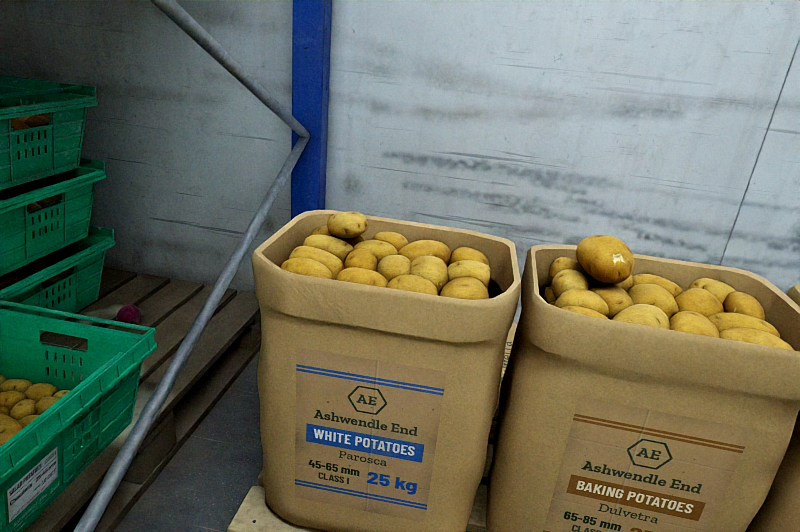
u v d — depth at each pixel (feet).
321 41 4.214
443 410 2.456
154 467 3.716
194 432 4.194
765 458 2.248
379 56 4.458
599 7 4.036
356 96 4.616
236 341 5.154
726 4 3.884
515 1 4.123
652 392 2.219
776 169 4.230
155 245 5.567
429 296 2.233
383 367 2.416
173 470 3.827
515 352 2.659
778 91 4.028
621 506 2.463
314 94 4.380
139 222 5.497
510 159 4.577
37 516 2.849
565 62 4.219
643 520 2.467
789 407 2.144
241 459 3.979
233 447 4.084
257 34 4.572
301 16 4.171
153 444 3.657
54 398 3.446
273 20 4.505
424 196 4.840
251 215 5.232
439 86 4.460
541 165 4.549
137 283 5.380
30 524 2.808
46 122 4.062
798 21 3.843
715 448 2.256
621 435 2.323
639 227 4.593
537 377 2.382
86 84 5.032
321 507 2.814
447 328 2.268
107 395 3.170
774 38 3.908
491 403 2.562
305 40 4.233
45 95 4.479
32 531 2.772
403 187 4.844
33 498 2.775
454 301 2.222
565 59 4.211
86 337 3.515
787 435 2.222
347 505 2.776
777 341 2.209
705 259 4.593
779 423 2.177
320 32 4.190
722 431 2.220
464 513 2.799
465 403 2.444
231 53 4.674
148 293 5.223
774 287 2.640
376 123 4.671
